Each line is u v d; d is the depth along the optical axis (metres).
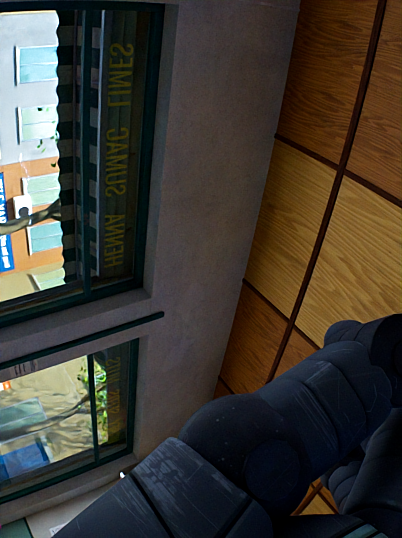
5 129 12.243
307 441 0.073
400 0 1.642
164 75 2.103
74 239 4.618
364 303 2.362
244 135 2.525
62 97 3.658
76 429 10.373
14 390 11.111
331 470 0.155
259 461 0.068
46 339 2.587
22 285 14.798
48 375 11.703
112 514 0.065
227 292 3.334
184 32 1.934
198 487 0.065
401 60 1.759
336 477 0.148
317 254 2.597
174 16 1.889
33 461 9.441
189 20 1.908
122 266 3.069
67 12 3.220
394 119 1.900
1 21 10.317
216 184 2.630
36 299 2.763
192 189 2.549
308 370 0.084
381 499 0.074
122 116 2.421
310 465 0.072
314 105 2.319
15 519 3.671
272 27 2.170
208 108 2.275
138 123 2.495
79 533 0.063
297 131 2.492
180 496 0.064
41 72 11.822
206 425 0.075
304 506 3.253
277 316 3.096
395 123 1.902
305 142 2.461
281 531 0.069
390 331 0.086
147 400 3.609
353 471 0.145
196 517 0.061
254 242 3.127
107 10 1.978
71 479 3.970
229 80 2.238
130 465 4.189
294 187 2.642
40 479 3.918
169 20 1.933
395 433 0.091
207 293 3.201
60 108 3.704
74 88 3.645
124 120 2.441
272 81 2.396
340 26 1.990
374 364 0.083
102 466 4.139
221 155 2.519
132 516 0.063
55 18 11.075
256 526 0.063
